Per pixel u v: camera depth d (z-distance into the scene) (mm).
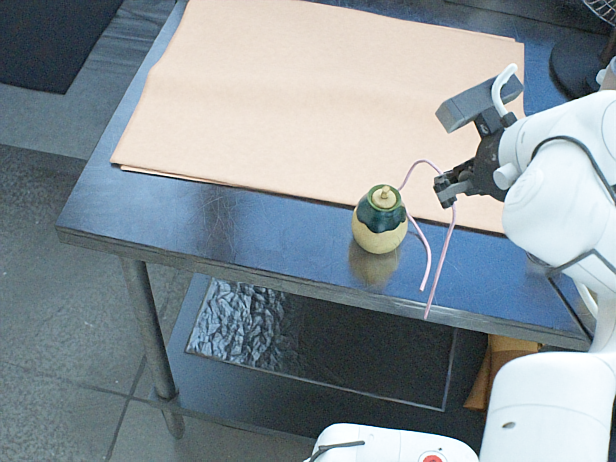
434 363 1685
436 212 1102
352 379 1655
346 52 1307
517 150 656
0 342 1948
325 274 1037
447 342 1719
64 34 2712
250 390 1634
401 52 1314
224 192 1117
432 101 1204
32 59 2624
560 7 1369
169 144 1162
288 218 1092
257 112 1206
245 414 1600
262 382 1647
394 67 1288
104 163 1143
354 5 1402
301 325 1732
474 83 1274
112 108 2488
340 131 1190
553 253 565
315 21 1355
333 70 1259
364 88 1215
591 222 550
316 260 1051
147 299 1304
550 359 485
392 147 1175
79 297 2046
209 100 1216
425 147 1178
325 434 763
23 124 2434
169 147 1158
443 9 1409
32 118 2452
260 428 1589
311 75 1233
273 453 1806
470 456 747
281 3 1379
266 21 1344
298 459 1800
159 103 1214
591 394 471
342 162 1152
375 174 1141
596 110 568
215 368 1662
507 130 684
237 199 1110
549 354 492
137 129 1179
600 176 559
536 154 608
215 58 1280
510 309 1014
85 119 2454
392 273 1043
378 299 1032
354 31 1340
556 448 449
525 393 478
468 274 1046
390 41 1330
